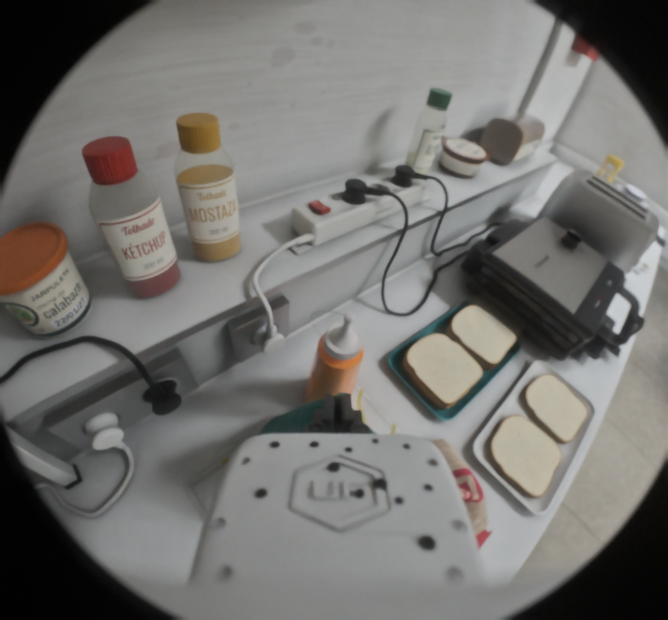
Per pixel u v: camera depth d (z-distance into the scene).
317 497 0.110
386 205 0.492
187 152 0.290
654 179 1.055
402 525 0.098
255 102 0.384
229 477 0.122
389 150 0.629
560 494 0.398
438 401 0.446
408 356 0.480
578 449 0.432
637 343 1.887
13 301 0.236
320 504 0.108
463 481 0.380
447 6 0.455
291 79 0.392
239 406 0.422
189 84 0.318
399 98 0.544
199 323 0.337
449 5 0.455
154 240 0.301
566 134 1.253
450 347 0.503
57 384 0.266
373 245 0.481
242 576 0.078
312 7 0.338
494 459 0.410
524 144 0.717
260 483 0.118
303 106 0.434
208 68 0.318
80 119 0.267
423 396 0.468
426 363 0.477
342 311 0.557
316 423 0.189
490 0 0.495
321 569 0.081
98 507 0.312
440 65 0.548
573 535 1.094
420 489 0.116
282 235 0.452
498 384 0.506
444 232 0.665
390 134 0.597
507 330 0.546
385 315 0.566
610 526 1.114
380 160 0.632
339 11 0.362
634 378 1.686
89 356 0.290
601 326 0.496
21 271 0.235
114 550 0.286
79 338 0.294
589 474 1.277
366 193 0.457
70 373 0.275
